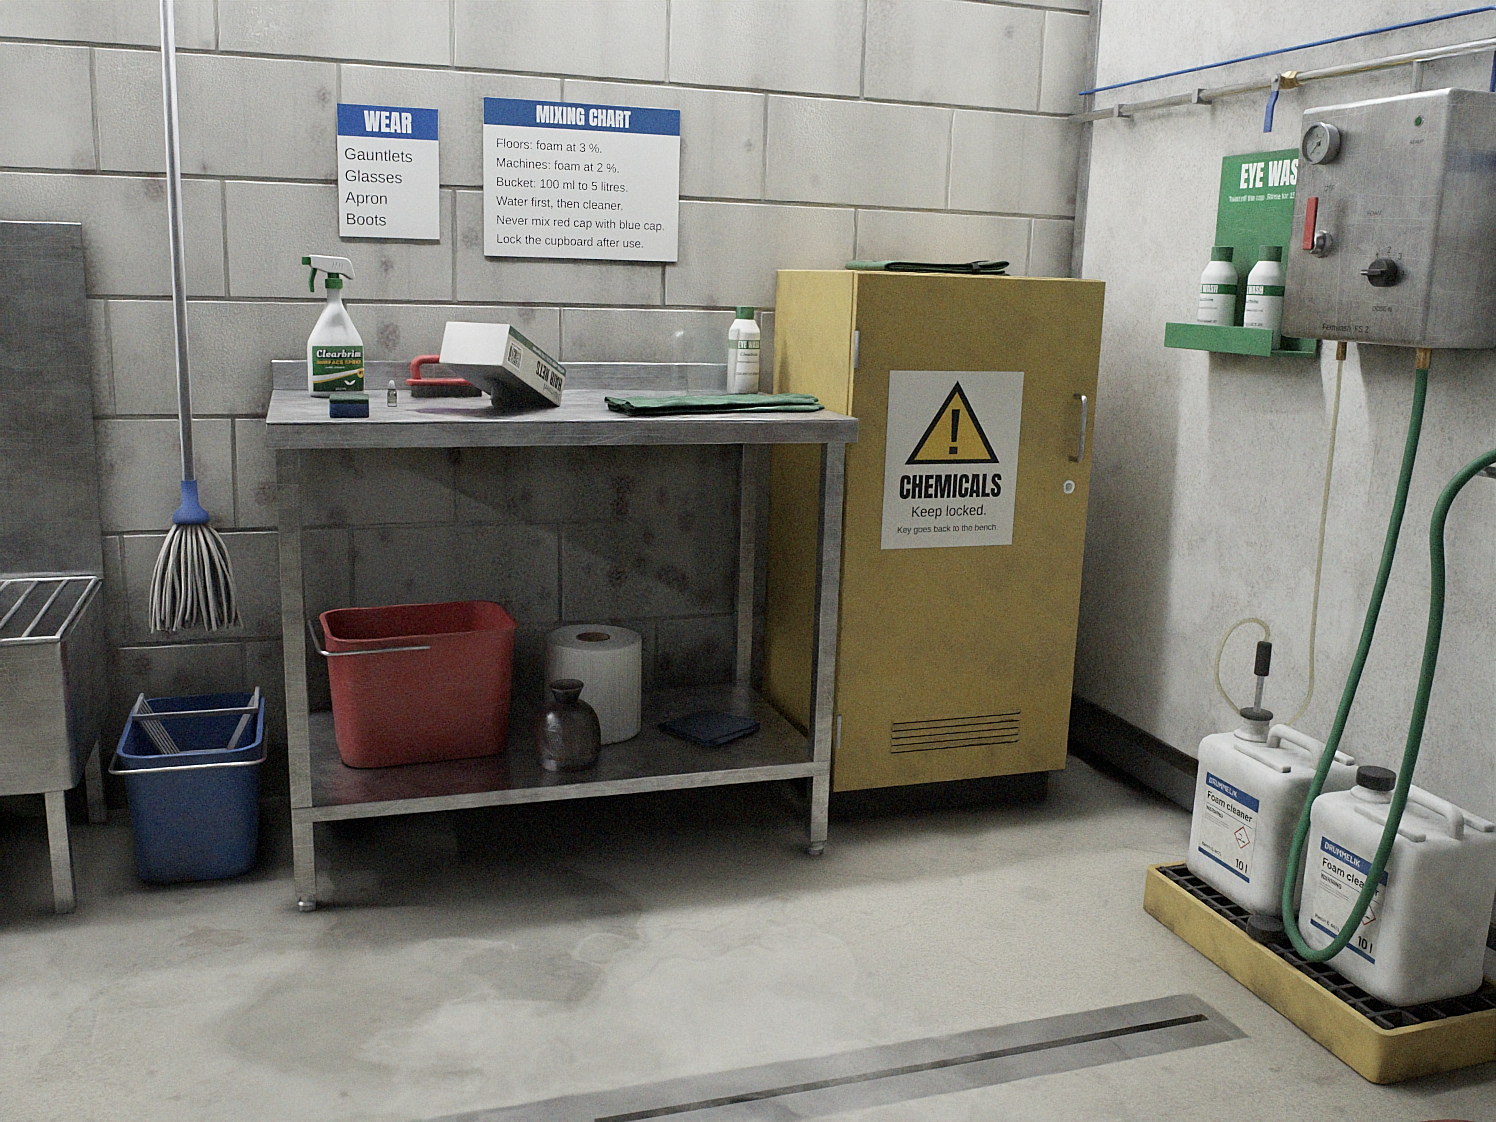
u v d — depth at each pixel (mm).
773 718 2865
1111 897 2508
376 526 2818
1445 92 1918
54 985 2081
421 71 2656
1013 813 2899
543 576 2951
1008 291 2652
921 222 3057
